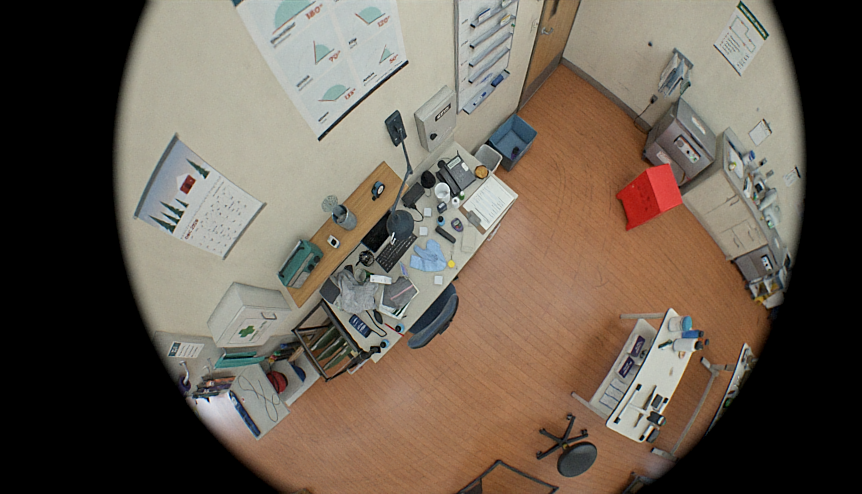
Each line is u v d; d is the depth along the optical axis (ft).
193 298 1.663
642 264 6.793
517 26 5.130
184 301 1.506
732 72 4.398
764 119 3.761
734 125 5.198
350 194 3.888
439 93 4.242
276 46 1.627
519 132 8.726
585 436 4.204
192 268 1.598
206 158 1.469
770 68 2.805
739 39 3.550
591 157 8.550
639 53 7.367
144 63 0.562
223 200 1.815
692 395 4.032
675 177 7.384
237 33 1.245
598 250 7.116
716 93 5.394
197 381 1.701
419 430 4.814
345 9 1.989
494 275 6.915
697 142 5.744
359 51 2.460
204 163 1.458
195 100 1.158
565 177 8.216
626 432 2.787
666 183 5.982
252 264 2.592
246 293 2.457
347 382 5.362
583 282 6.713
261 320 2.637
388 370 5.653
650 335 4.930
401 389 5.411
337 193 3.580
